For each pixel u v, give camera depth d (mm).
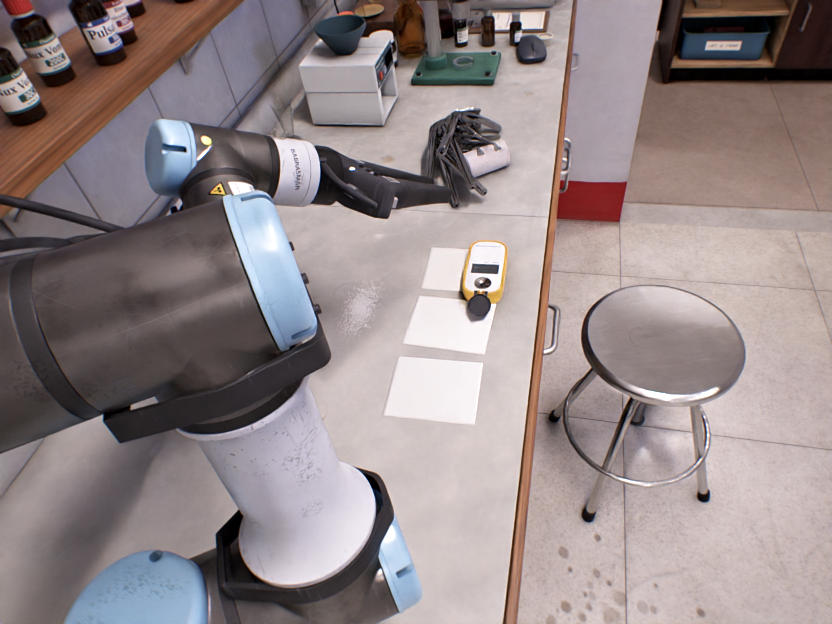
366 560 353
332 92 1099
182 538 595
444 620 516
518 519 572
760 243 2014
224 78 1018
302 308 244
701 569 1316
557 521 1426
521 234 867
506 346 723
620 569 1334
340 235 912
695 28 2934
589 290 1948
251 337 242
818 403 1570
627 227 2146
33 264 230
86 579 577
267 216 239
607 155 1981
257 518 318
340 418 676
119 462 667
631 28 1669
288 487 304
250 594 346
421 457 630
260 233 235
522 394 672
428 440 643
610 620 1265
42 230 686
